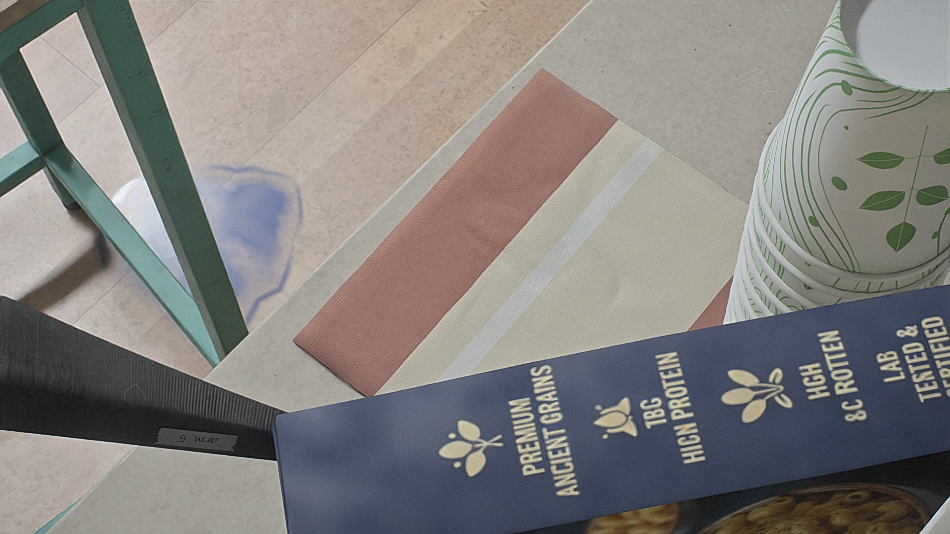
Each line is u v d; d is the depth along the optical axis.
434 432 0.441
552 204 0.919
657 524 0.432
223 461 0.867
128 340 1.906
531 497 0.429
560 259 0.907
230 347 1.604
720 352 0.447
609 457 0.433
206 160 1.998
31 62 2.061
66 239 1.960
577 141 0.935
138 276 1.808
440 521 0.427
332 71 2.043
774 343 0.447
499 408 0.443
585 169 0.928
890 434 0.431
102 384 0.440
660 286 0.898
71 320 1.918
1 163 1.846
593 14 0.972
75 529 0.855
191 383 0.454
